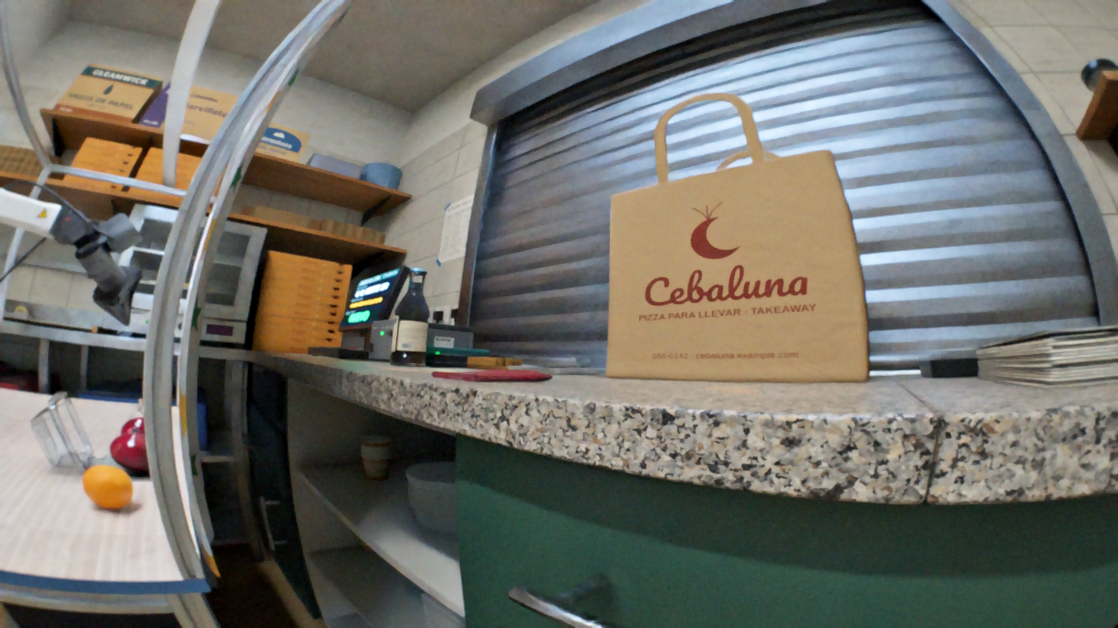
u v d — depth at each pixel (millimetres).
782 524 119
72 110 522
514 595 137
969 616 56
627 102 948
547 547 184
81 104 546
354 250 1557
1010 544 61
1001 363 167
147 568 128
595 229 908
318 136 1662
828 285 316
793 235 342
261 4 906
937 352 422
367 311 1058
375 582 544
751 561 121
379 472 643
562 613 122
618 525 162
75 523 124
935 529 83
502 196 1195
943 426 81
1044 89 307
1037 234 343
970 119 415
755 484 113
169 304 185
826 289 317
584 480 179
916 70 471
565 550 177
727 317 374
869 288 525
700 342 387
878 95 531
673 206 432
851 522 103
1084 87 231
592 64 921
